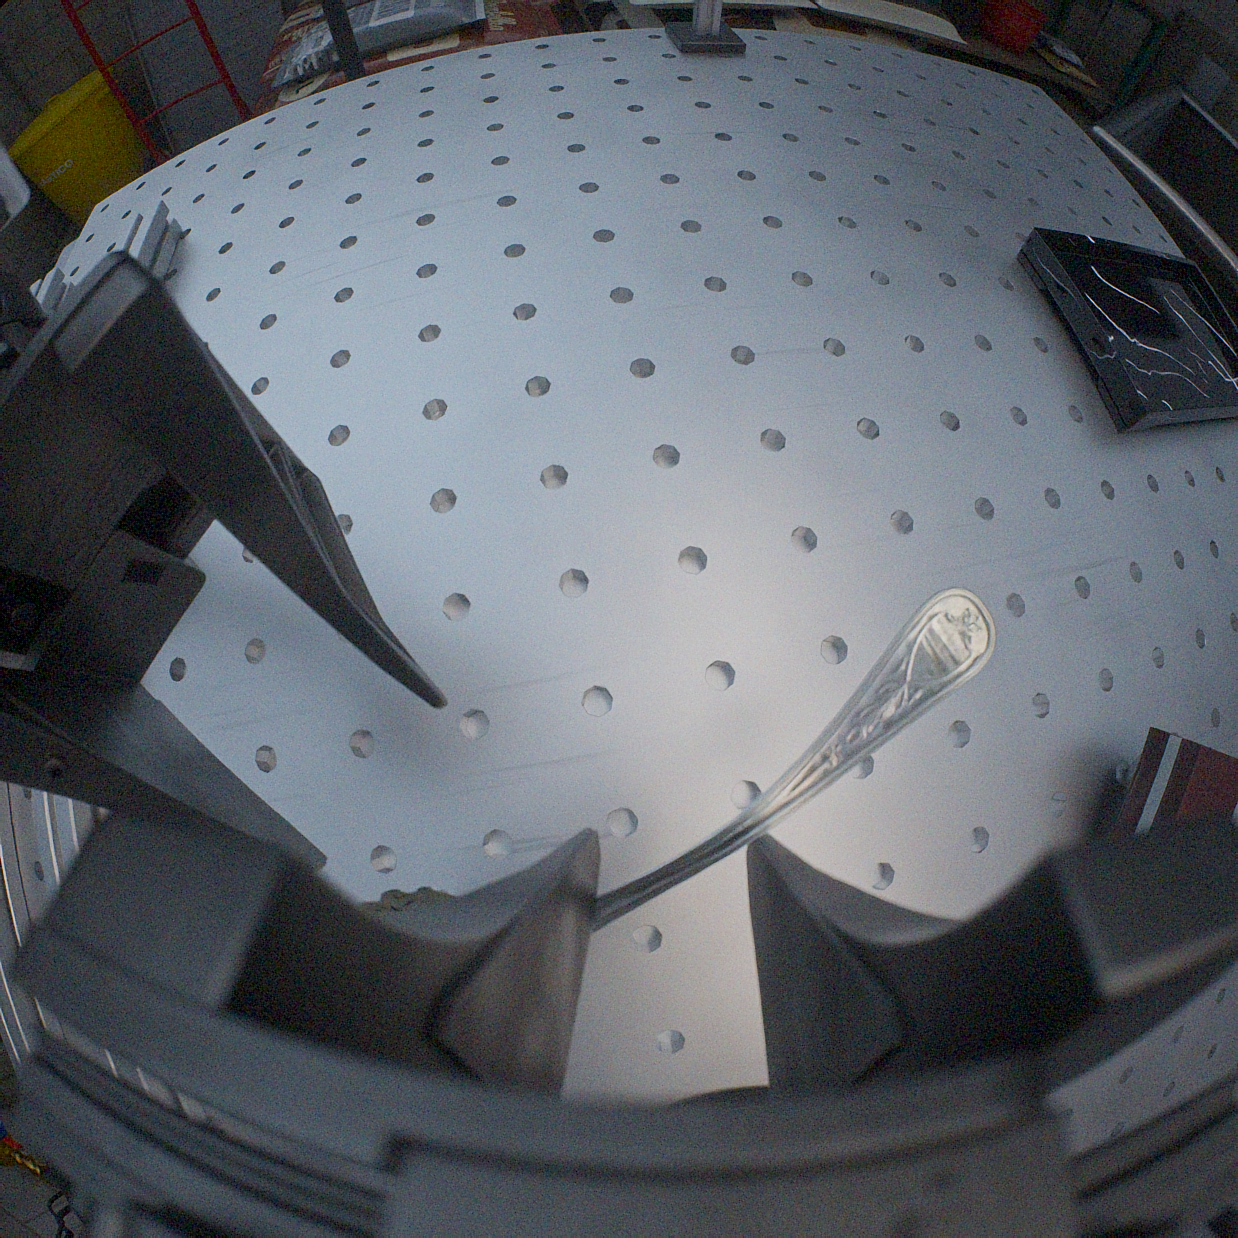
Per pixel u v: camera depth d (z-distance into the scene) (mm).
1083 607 270
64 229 1339
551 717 260
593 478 283
